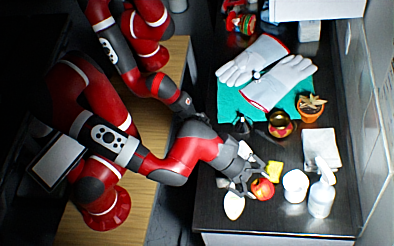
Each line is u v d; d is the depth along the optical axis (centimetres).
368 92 131.1
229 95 194.2
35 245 264.3
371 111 127.4
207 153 112.3
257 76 186.5
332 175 129.8
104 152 106.7
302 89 189.5
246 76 195.3
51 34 254.7
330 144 162.1
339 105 176.2
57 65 111.5
